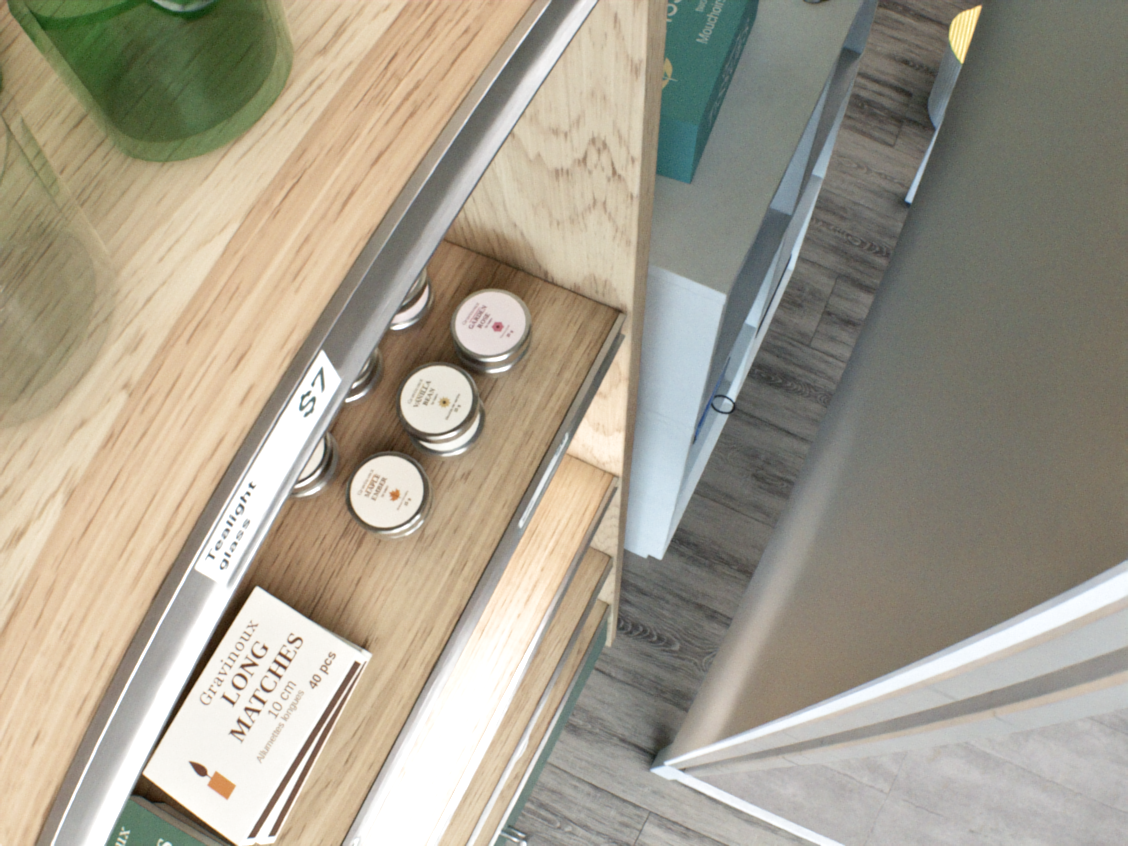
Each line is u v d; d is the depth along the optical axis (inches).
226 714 16.85
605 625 58.27
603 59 13.94
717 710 25.61
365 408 20.60
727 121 34.50
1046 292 8.66
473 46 9.50
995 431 8.55
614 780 65.43
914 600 8.83
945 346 14.34
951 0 90.07
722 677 30.10
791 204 46.56
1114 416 5.35
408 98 9.29
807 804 38.54
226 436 8.08
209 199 8.97
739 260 32.40
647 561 70.92
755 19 36.33
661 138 31.73
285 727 16.75
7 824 6.88
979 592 6.76
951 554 8.19
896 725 10.91
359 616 19.03
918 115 84.52
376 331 9.37
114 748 7.57
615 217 17.86
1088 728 38.80
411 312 20.60
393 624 18.95
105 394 8.28
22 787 7.01
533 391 20.60
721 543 71.18
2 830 6.86
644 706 67.21
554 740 60.81
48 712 7.26
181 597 7.84
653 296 34.40
